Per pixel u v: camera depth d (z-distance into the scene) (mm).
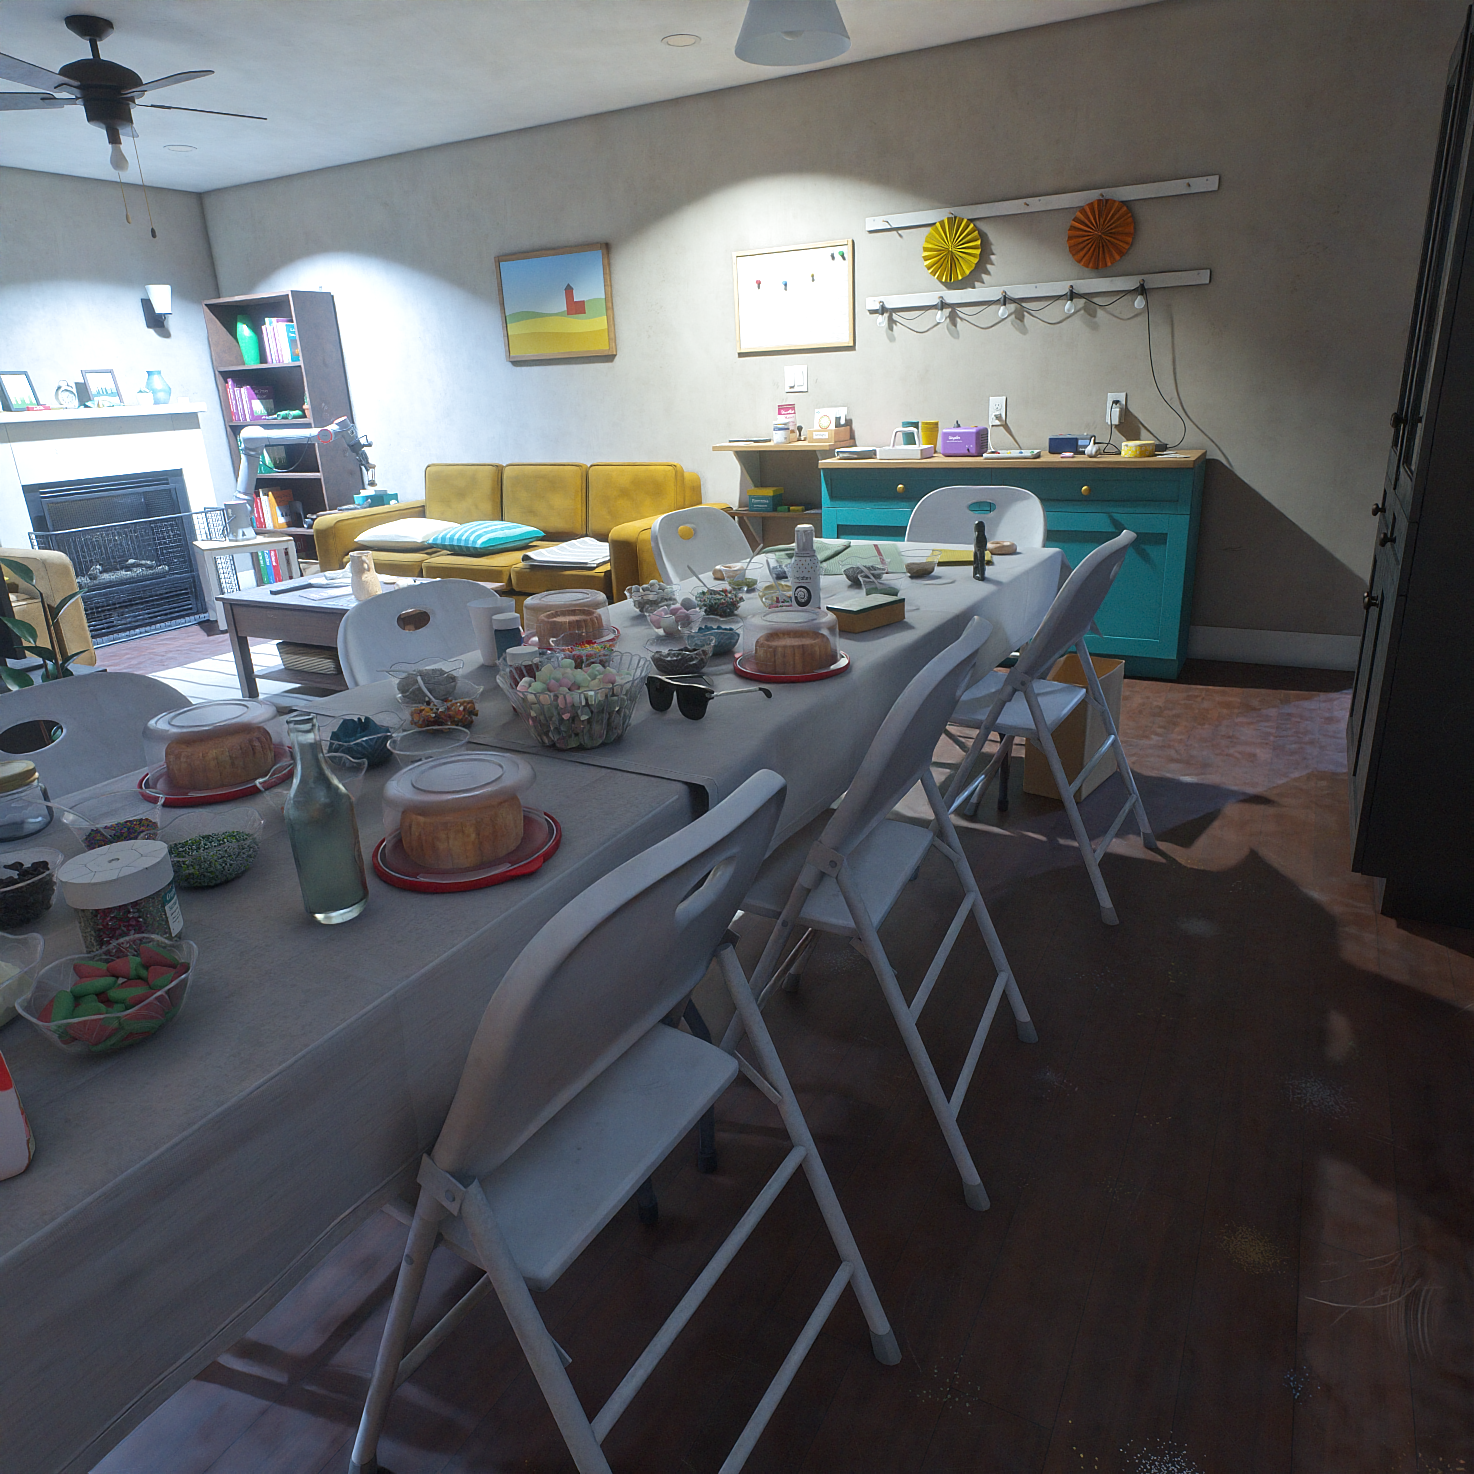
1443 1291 1393
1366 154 3571
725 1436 1248
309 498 6615
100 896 899
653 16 3618
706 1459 1223
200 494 6143
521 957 806
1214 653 4297
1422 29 3403
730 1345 1365
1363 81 3515
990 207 4179
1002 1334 1362
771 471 5024
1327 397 3842
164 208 6103
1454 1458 1184
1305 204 3695
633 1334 1388
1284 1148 1656
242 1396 1328
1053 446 4188
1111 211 3964
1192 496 3797
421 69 4086
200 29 3529
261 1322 1433
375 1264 1519
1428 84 3437
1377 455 3823
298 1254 826
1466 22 2170
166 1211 710
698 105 4640
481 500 5558
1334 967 2132
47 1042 824
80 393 5812
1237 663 4245
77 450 5505
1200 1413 1248
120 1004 806
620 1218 1581
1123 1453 1207
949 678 1452
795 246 4610
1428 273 2327
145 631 5693
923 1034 1982
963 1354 1337
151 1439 1278
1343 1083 1795
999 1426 1244
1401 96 3480
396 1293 1017
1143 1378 1294
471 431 5840
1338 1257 1453
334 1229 861
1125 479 3871
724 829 924
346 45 3763
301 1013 846
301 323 5854
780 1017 2056
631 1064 1259
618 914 843
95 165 5438
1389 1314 1364
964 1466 1201
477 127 5035
